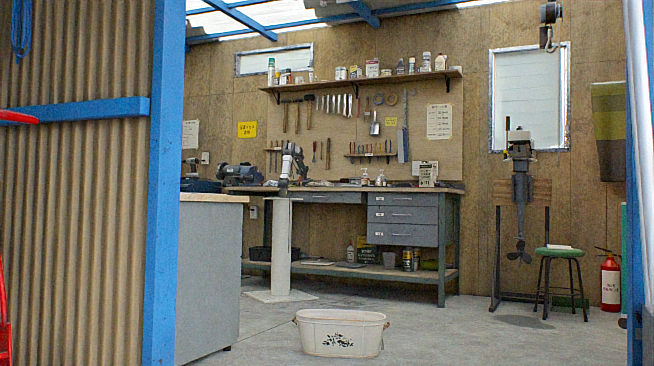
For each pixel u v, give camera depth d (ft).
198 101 17.698
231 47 17.230
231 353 7.896
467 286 13.653
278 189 13.688
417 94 14.331
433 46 14.355
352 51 15.377
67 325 6.230
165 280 5.824
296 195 13.565
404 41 14.715
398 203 12.395
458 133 13.806
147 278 5.711
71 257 6.272
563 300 12.276
